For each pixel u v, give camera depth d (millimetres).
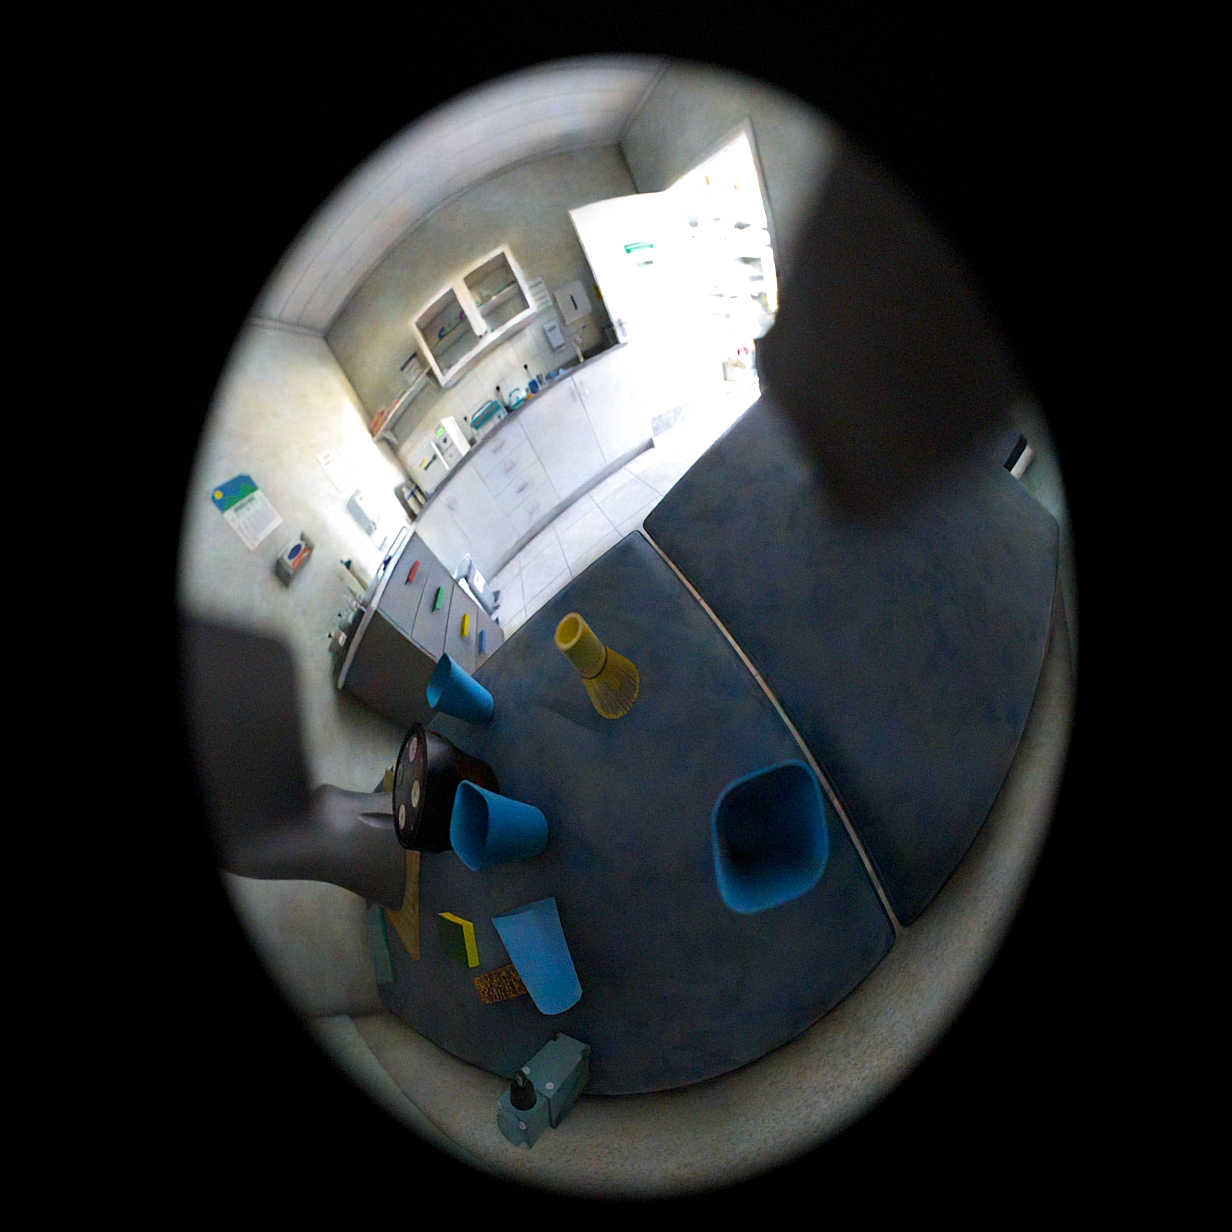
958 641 74
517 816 184
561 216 651
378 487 997
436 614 819
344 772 378
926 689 98
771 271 1119
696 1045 62
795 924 99
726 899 81
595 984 123
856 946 56
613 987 118
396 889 186
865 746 132
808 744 177
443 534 1558
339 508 609
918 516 123
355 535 736
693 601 301
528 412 1405
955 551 82
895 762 105
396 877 197
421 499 1393
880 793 107
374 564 875
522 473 1656
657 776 217
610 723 262
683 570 329
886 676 134
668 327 1448
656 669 270
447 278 632
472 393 1402
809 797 94
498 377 1439
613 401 1628
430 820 151
